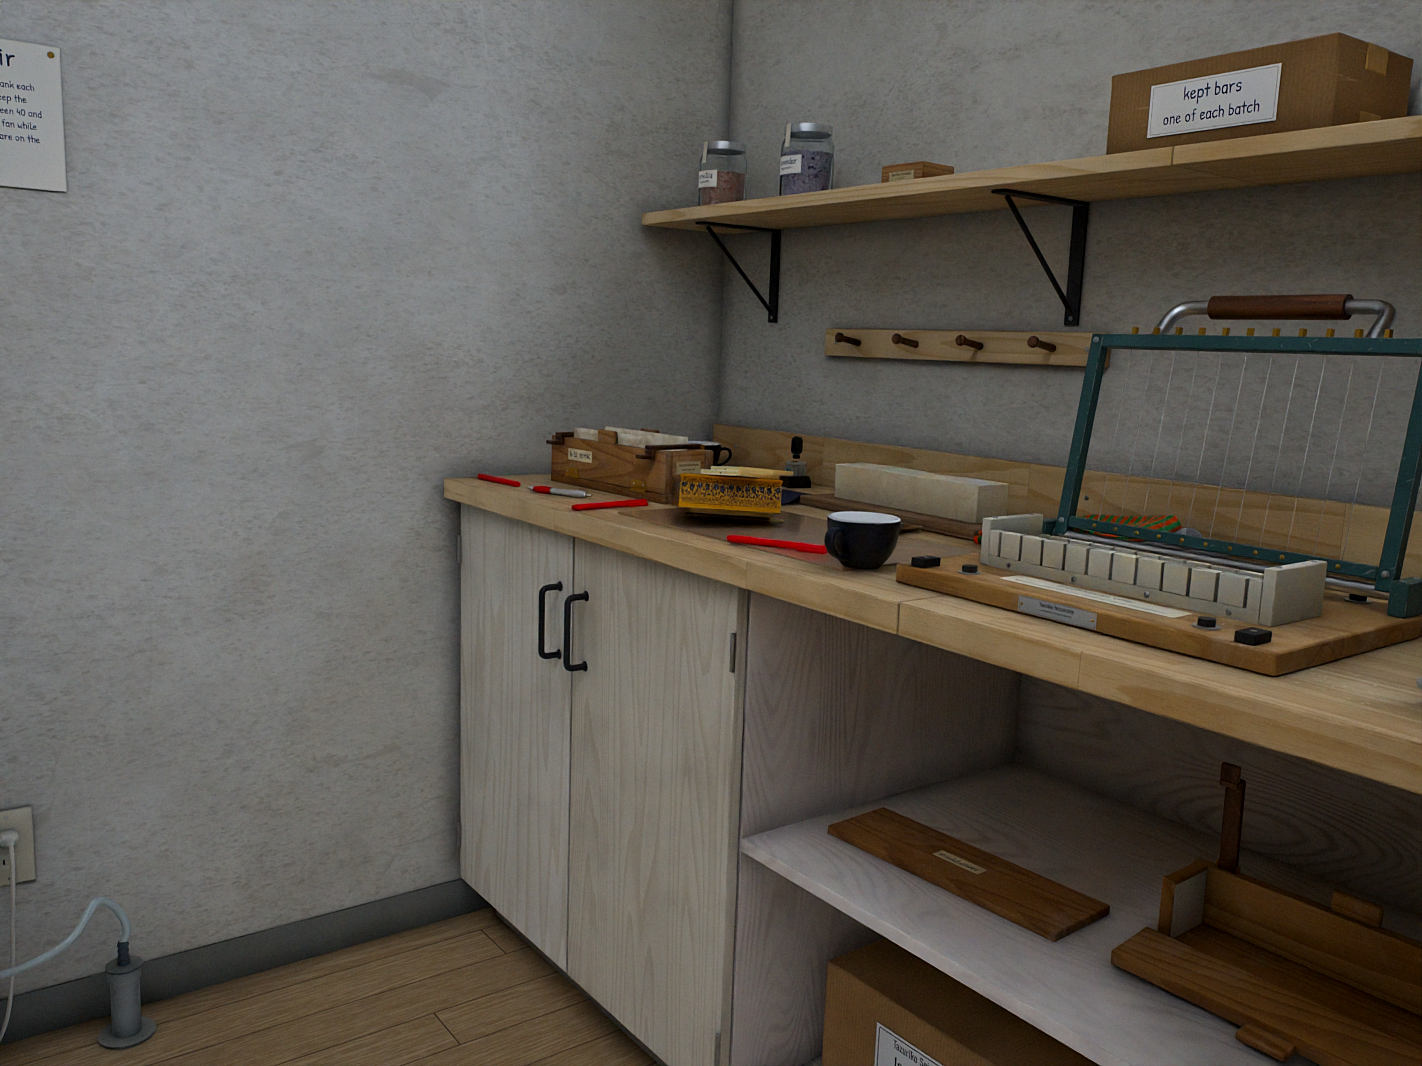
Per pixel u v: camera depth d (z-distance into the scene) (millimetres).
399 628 2090
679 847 1592
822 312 2168
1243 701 891
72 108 1673
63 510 1742
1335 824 1437
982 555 1284
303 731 2012
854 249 2089
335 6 1868
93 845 1836
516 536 1925
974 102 1849
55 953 1681
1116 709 1680
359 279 1956
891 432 2044
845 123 2086
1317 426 1450
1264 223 1487
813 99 2150
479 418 2123
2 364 1668
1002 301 1830
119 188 1724
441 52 1982
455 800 2209
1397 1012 1127
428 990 1987
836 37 2090
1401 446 1373
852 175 2081
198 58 1761
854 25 2052
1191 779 1591
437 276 2036
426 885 2199
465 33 2002
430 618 2123
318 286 1917
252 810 1979
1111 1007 1145
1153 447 1634
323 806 2054
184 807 1911
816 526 1644
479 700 2085
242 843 1977
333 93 1886
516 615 1944
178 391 1813
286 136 1853
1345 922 1170
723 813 1503
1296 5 1437
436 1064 1786
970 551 1480
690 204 2329
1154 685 952
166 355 1795
